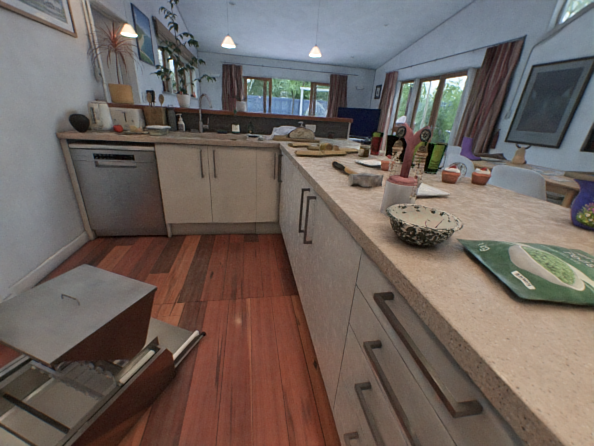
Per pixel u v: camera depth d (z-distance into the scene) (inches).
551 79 142.33
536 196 87.99
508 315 15.06
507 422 11.98
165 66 192.00
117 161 81.61
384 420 22.85
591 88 126.62
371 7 201.84
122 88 95.45
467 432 14.18
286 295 69.31
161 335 53.96
